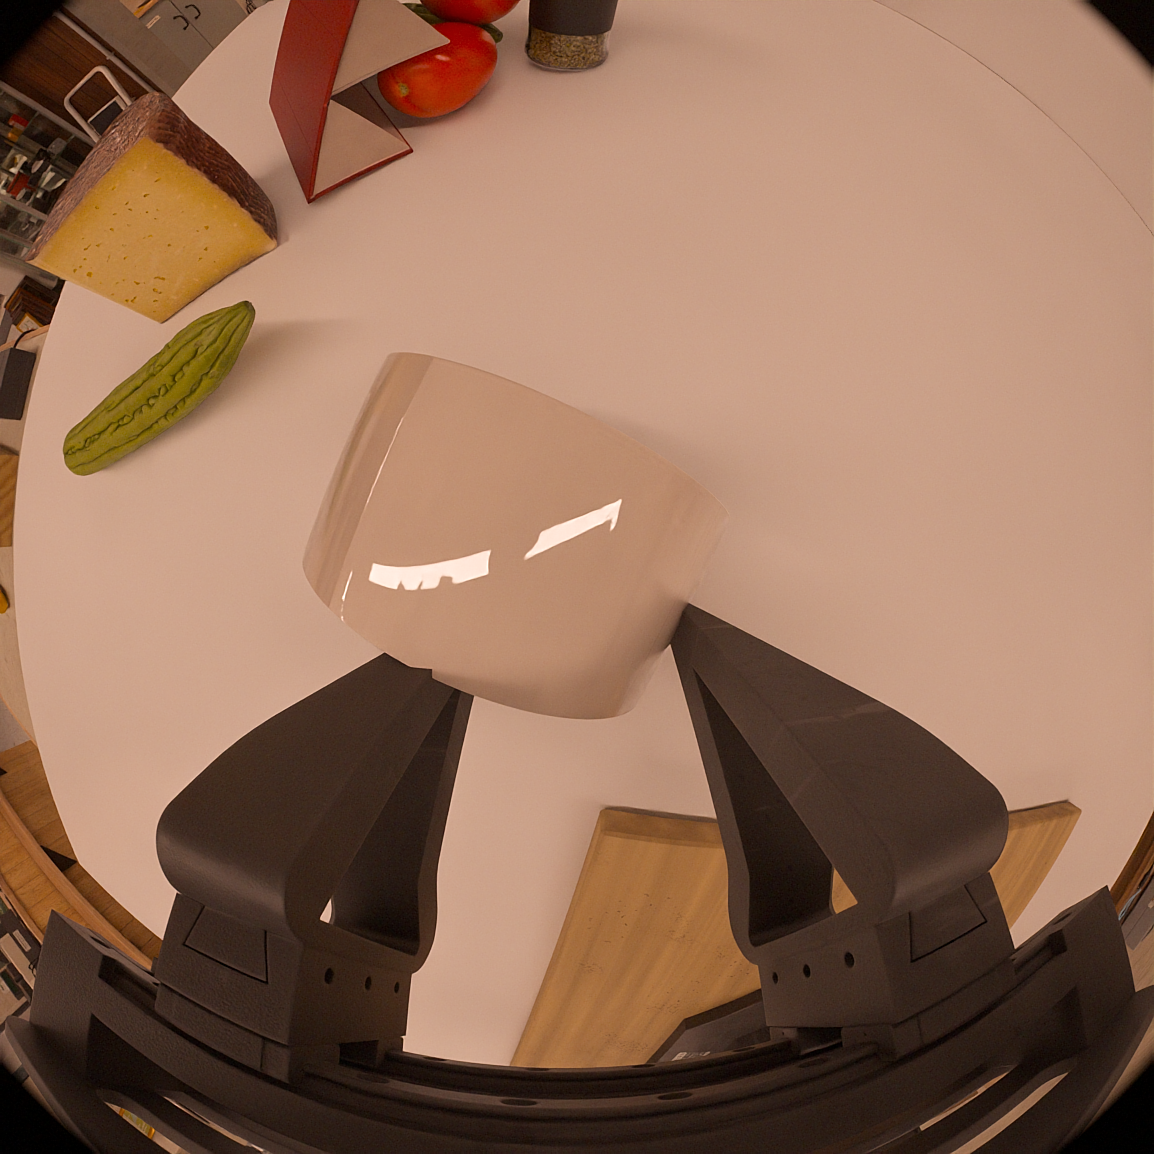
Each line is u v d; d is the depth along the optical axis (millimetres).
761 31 127
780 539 157
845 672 160
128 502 167
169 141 63
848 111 133
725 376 152
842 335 148
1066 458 145
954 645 157
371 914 57
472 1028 189
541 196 148
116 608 173
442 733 77
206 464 163
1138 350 128
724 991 158
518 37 136
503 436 65
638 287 151
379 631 68
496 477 65
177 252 118
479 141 146
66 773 194
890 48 118
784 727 52
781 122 138
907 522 154
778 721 54
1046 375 142
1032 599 153
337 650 167
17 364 203
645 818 163
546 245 150
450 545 66
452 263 152
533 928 176
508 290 152
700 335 151
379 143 132
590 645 75
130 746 181
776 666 67
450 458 66
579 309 152
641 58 136
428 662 68
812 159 140
